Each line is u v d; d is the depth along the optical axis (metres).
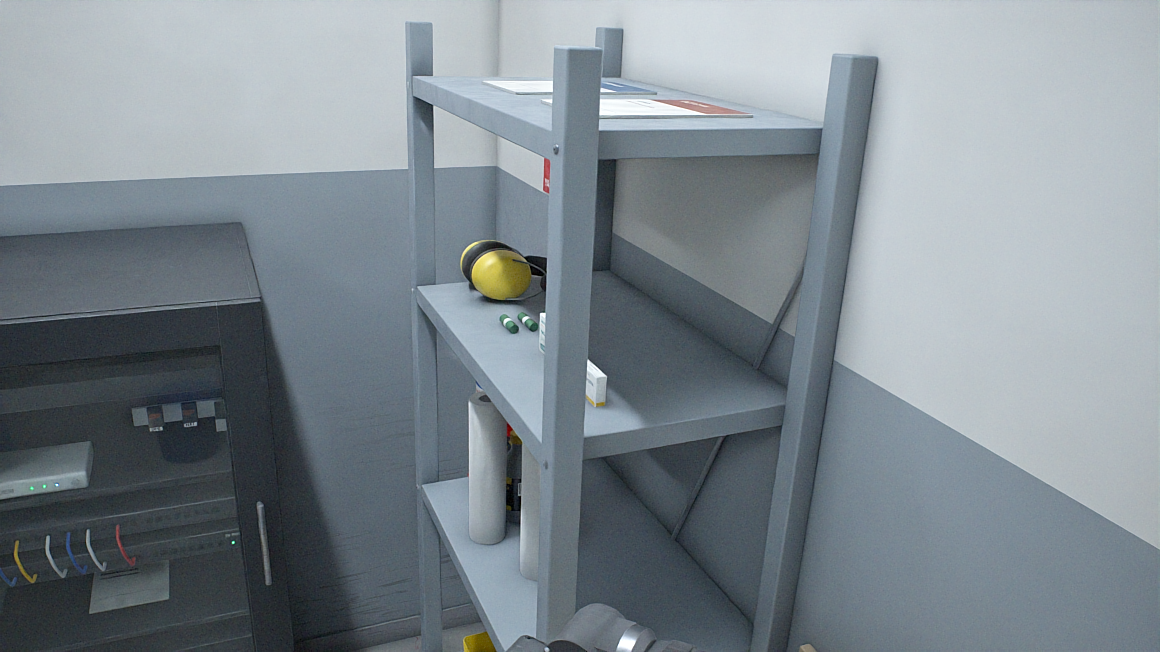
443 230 2.152
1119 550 0.726
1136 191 0.682
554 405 0.914
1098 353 0.728
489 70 2.063
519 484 1.467
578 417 0.930
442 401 2.310
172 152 1.848
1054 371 0.770
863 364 1.003
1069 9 0.718
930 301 0.898
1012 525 0.829
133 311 1.385
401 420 2.281
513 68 1.969
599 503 1.567
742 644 1.233
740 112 1.036
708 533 1.373
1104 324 0.720
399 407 2.266
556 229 0.858
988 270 0.826
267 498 1.581
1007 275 0.806
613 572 1.379
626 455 1.625
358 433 2.244
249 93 1.870
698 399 1.095
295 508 2.244
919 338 0.918
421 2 1.949
